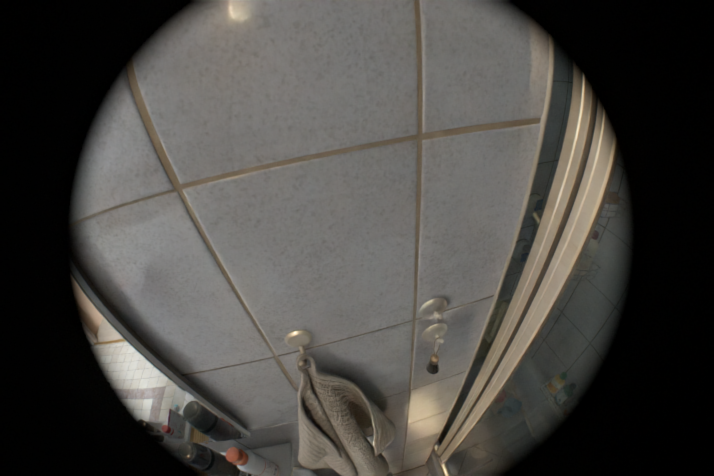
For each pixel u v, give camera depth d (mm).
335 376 350
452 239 275
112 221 182
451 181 233
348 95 174
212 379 332
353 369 390
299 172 198
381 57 164
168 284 228
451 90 185
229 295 252
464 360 469
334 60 159
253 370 337
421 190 232
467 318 378
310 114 176
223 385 346
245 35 140
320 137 186
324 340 329
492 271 325
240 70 151
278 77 158
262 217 212
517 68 184
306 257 246
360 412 492
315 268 256
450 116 197
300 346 315
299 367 311
